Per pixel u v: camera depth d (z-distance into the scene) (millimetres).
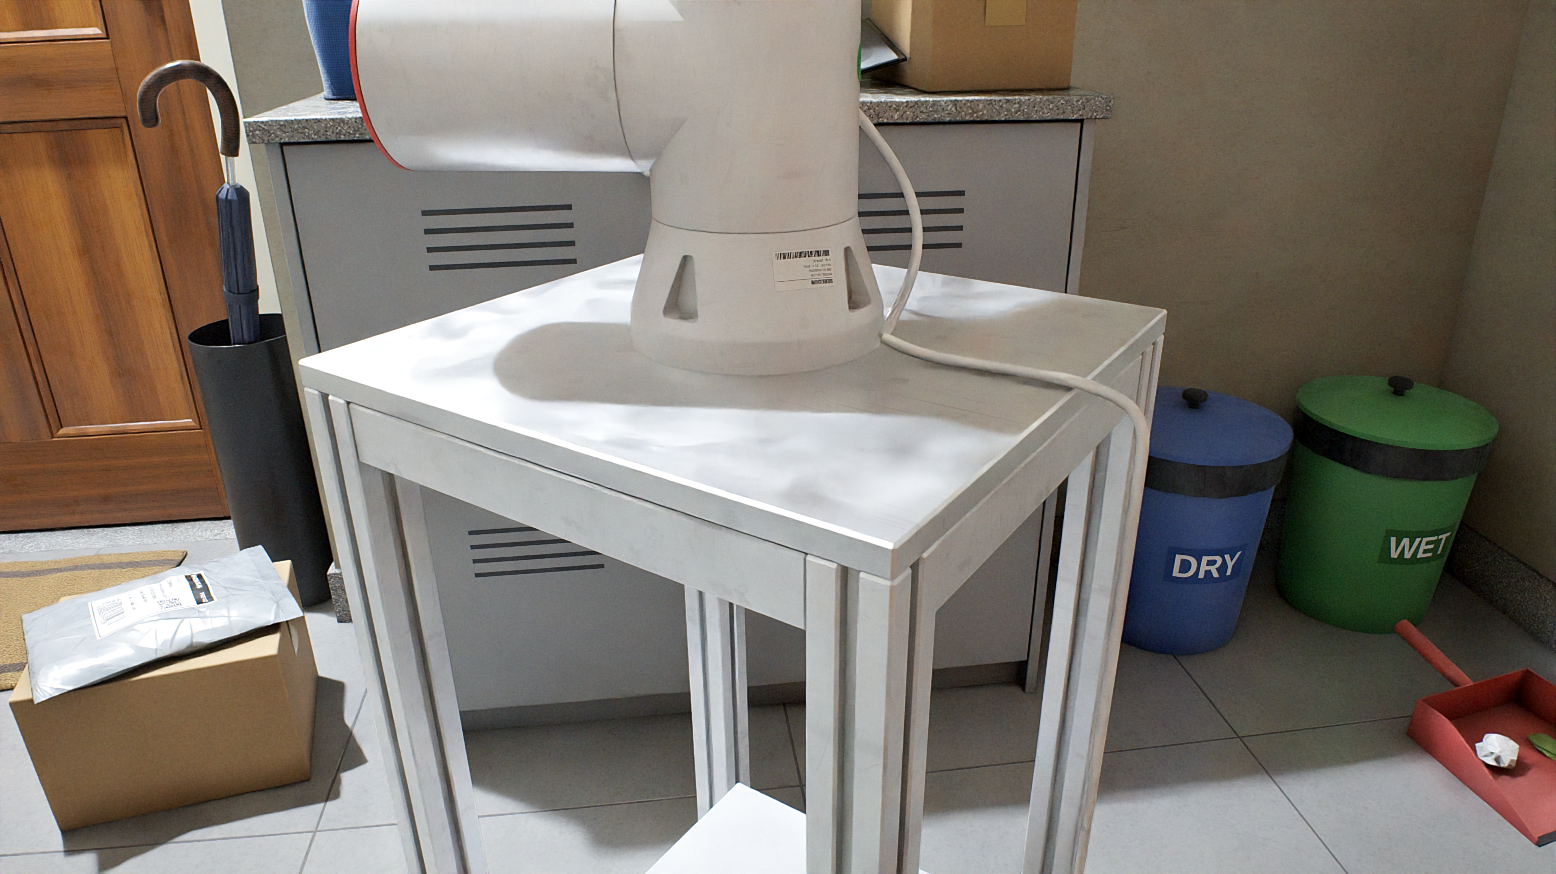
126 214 1745
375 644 648
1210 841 1213
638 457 453
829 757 438
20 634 1607
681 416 496
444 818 698
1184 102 1512
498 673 1344
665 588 1327
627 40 504
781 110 510
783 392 524
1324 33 1498
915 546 395
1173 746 1368
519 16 509
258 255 1719
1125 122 1512
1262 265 1634
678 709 1442
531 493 497
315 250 1102
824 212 542
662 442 468
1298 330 1690
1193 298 1641
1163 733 1393
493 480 511
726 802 940
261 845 1218
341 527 613
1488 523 1674
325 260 1107
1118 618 553
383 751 687
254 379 1532
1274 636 1596
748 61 499
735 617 958
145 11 1618
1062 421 516
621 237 1141
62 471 1898
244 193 1400
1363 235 1637
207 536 1922
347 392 558
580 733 1407
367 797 1294
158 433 1896
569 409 505
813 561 405
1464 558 1718
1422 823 1229
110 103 1664
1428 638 1583
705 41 499
